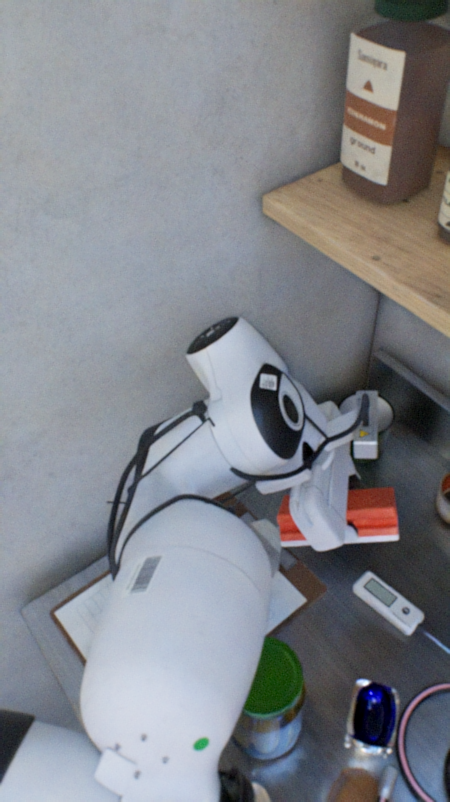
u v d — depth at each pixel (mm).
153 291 782
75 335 750
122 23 579
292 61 711
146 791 376
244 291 879
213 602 411
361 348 1148
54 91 578
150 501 617
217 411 667
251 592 440
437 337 1021
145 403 891
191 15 613
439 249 694
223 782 443
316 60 729
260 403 651
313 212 750
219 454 661
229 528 472
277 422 651
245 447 652
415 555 967
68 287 707
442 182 784
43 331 720
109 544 604
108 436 885
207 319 868
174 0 595
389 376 1104
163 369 873
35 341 722
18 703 1149
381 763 785
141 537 482
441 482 985
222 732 380
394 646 878
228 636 402
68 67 573
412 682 846
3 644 1019
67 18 550
